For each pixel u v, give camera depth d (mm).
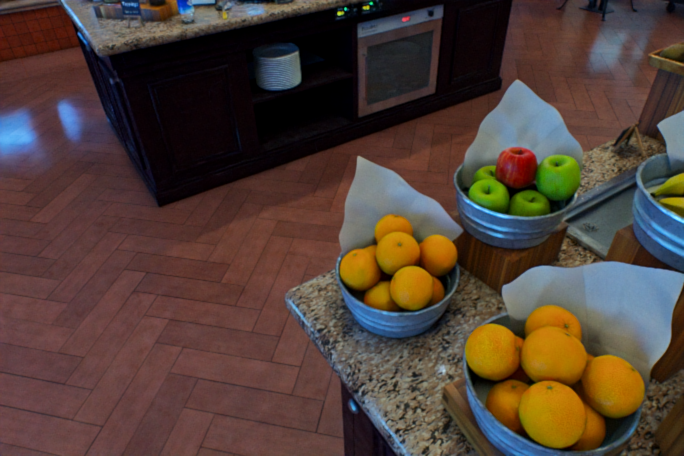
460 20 3266
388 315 781
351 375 800
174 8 2472
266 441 1668
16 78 4361
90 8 2630
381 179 905
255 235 2534
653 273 613
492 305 904
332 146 3213
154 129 2525
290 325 2060
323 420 1721
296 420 1724
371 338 853
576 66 4178
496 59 3677
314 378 1856
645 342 609
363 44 2968
